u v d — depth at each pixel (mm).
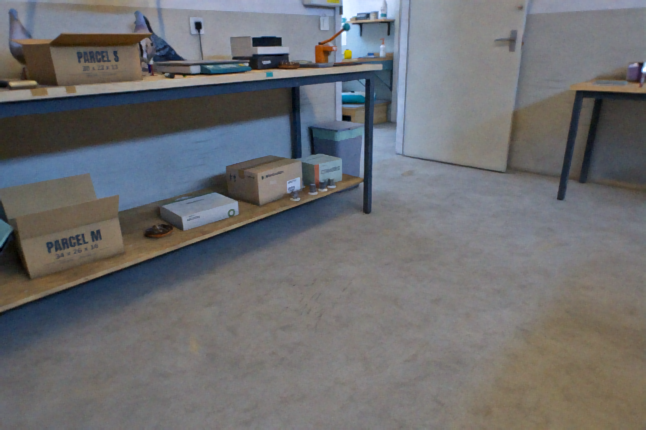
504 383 1419
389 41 5890
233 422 1292
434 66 3840
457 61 3692
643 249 2304
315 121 3303
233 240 2506
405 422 1280
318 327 1719
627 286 1962
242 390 1411
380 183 3479
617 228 2566
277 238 2521
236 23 2628
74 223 1690
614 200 3013
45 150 2052
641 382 1412
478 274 2088
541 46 3389
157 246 1914
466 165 3890
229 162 2821
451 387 1407
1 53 1851
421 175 3668
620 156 3238
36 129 2006
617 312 1777
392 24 5793
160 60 2177
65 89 1410
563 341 1612
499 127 3606
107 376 1483
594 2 3093
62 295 1978
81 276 1674
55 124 2057
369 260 2243
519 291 1939
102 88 1490
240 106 2784
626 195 3105
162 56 2158
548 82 3424
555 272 2092
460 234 2526
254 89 1983
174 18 2350
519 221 2693
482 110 3662
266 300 1908
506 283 2005
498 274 2084
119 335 1694
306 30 3036
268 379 1456
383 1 5627
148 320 1784
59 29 1982
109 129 2238
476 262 2202
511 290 1948
